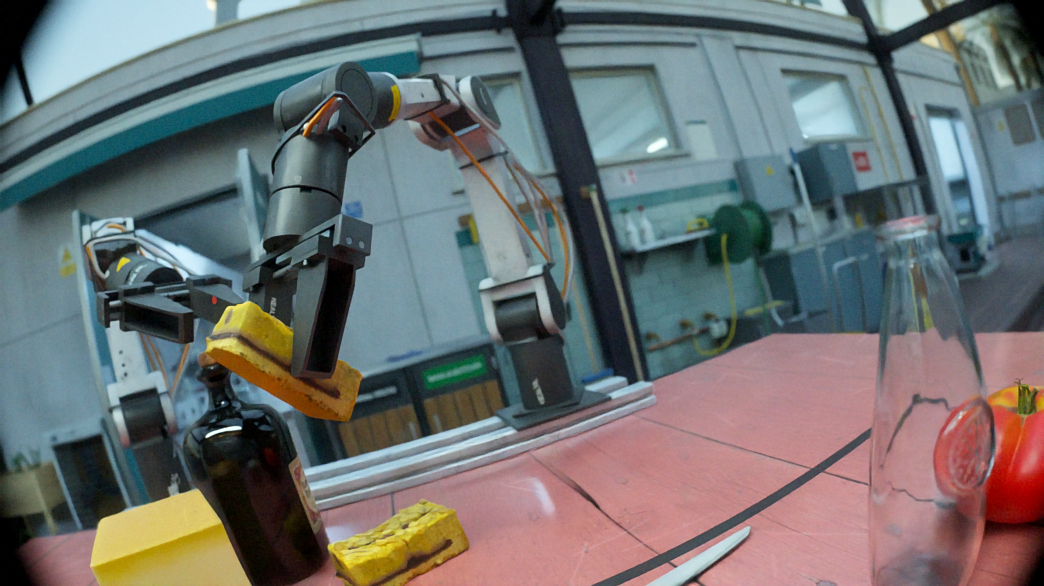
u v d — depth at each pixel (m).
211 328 7.362
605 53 3.211
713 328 3.210
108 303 0.306
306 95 0.344
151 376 0.547
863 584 0.194
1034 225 4.812
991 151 5.297
